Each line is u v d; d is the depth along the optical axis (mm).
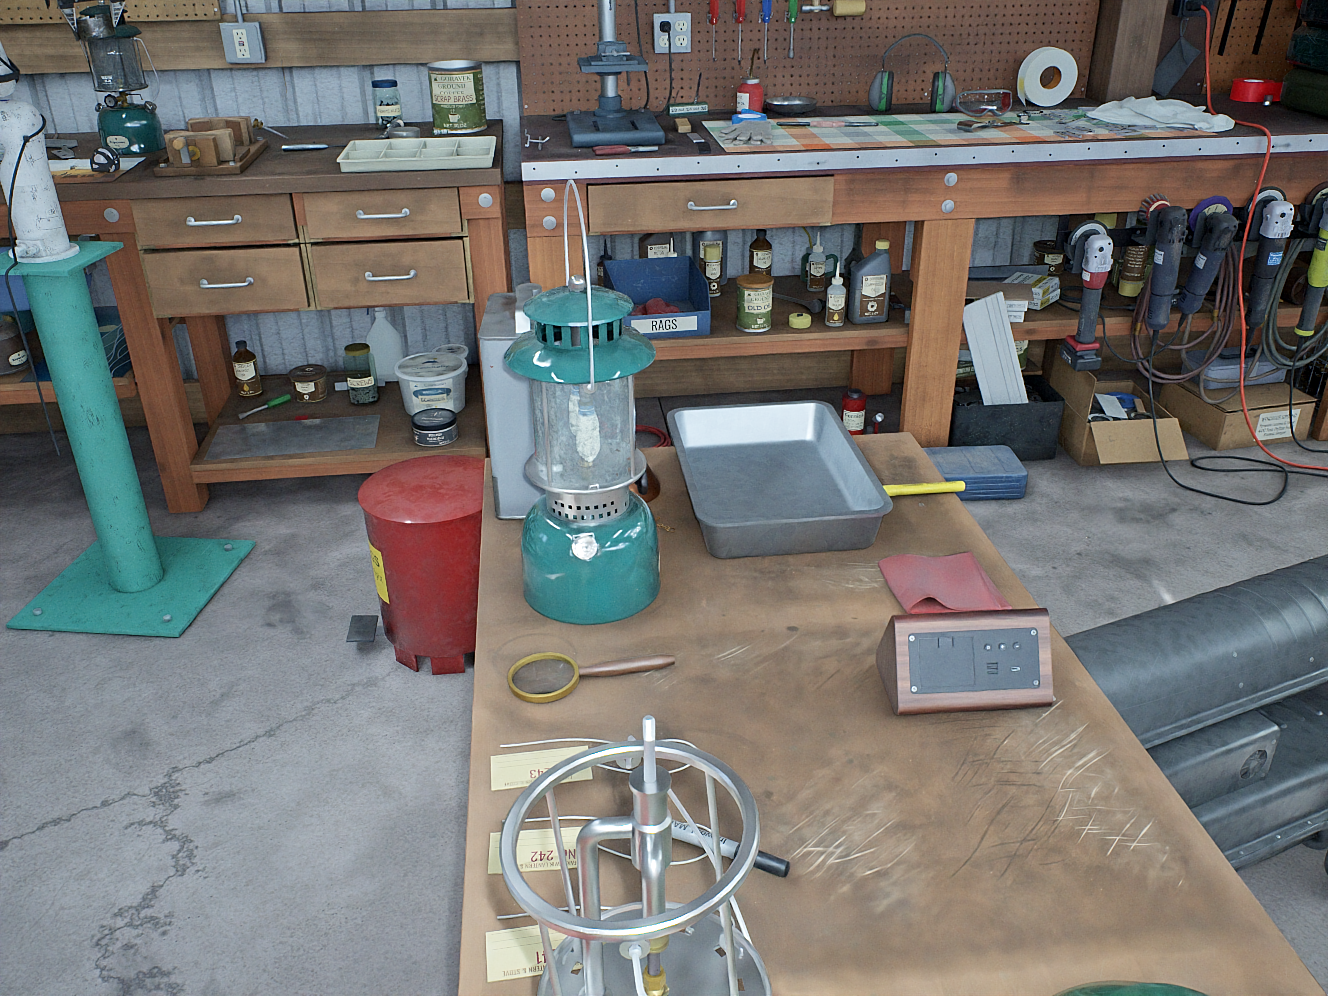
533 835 943
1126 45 3287
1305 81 3135
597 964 605
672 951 652
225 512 3112
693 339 3082
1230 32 3421
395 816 2074
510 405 1350
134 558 2695
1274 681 1759
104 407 2525
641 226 2853
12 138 2230
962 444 3284
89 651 2541
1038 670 1068
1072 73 3291
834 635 1194
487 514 1437
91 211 2674
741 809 569
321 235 2744
